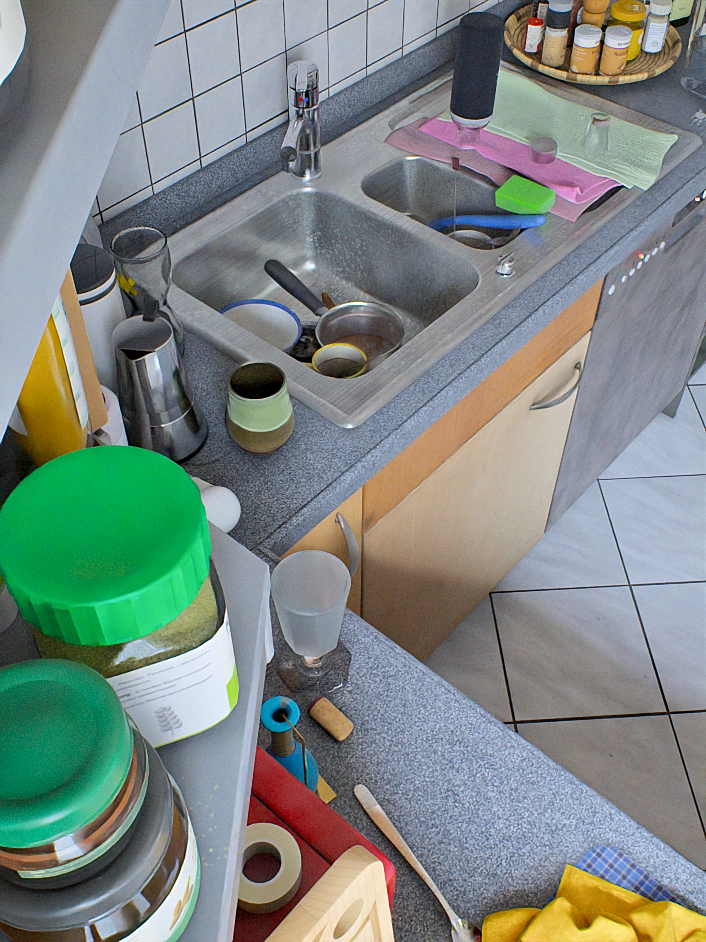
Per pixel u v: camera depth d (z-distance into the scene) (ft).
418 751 3.290
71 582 1.044
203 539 1.102
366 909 1.985
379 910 2.047
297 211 5.529
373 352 5.340
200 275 5.199
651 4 6.276
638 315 6.157
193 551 1.090
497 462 5.536
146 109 4.848
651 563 7.302
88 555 1.069
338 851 2.214
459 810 3.159
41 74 0.531
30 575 1.049
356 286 5.662
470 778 3.229
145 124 4.892
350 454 4.166
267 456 4.156
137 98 4.777
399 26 6.009
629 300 5.879
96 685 0.945
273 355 4.553
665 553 7.363
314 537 4.254
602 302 5.508
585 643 6.850
